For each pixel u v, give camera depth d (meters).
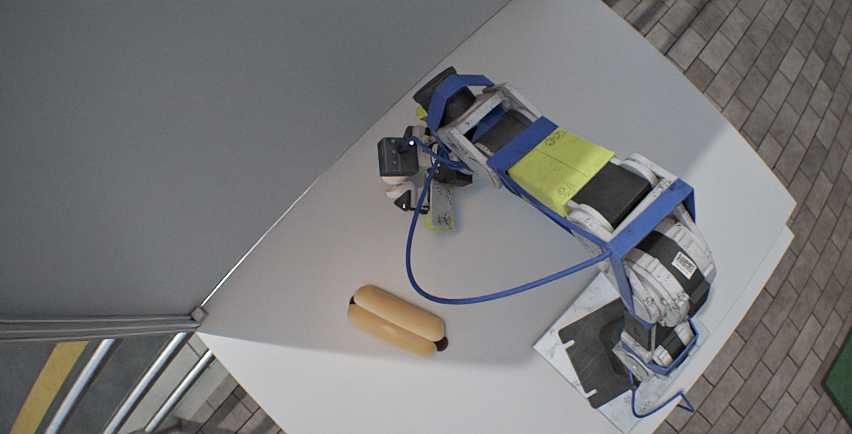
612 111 0.759
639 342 0.518
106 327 0.467
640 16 1.704
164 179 0.419
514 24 0.778
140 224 0.434
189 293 0.653
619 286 0.402
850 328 1.546
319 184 0.747
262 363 0.714
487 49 0.772
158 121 0.354
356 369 0.713
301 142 0.608
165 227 0.480
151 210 0.435
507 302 0.724
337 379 0.712
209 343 0.718
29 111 0.225
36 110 0.230
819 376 1.527
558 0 0.785
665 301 0.374
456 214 0.740
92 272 0.409
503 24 0.778
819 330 1.550
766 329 1.556
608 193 0.391
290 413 0.705
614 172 0.401
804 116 1.658
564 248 0.733
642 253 0.391
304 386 0.710
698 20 1.706
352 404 0.707
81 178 0.314
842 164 1.634
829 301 1.564
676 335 0.532
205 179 0.483
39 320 0.358
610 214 0.378
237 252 0.698
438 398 0.708
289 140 0.577
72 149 0.285
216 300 0.726
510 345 0.717
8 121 0.213
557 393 0.707
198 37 0.322
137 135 0.343
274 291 0.728
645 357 0.518
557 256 0.732
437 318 0.696
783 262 1.586
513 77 0.766
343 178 0.748
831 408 1.508
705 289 0.374
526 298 0.725
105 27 0.238
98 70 0.259
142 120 0.336
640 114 0.759
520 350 0.716
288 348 0.717
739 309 0.722
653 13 1.706
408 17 0.567
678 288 0.372
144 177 0.389
